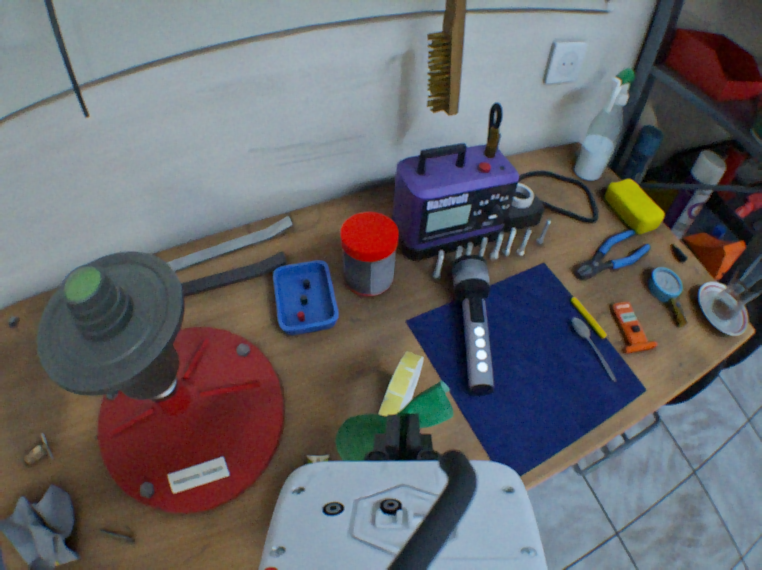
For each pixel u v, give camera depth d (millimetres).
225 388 511
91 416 511
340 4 494
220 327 602
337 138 677
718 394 1446
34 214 532
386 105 664
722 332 613
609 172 845
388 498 159
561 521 1202
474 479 64
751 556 1050
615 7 656
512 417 534
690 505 1199
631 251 712
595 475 1286
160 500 445
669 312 636
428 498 157
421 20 569
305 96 597
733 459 1282
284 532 141
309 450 505
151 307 348
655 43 715
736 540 1098
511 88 731
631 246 719
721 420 1380
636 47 753
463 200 606
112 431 480
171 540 430
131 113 502
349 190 773
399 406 420
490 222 666
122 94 477
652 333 611
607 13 662
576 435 518
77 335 329
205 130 571
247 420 503
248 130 601
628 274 680
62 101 442
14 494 433
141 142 539
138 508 448
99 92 460
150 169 576
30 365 547
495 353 588
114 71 437
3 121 415
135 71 463
